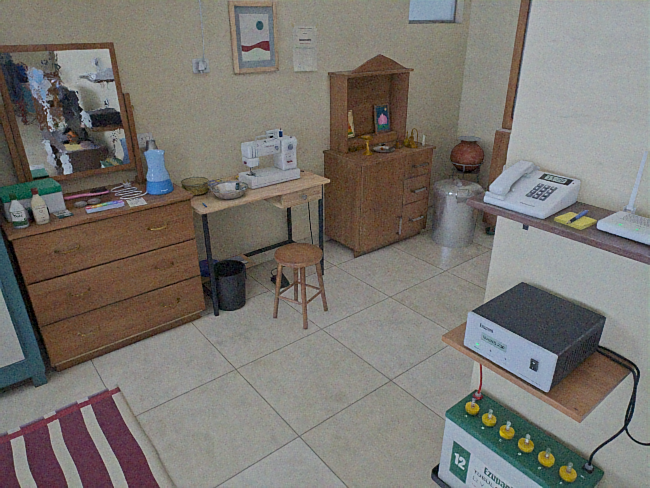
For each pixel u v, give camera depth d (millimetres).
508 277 1699
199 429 2234
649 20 1171
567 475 1527
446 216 3891
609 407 1533
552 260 1548
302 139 3607
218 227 3404
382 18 3698
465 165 4278
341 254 3894
